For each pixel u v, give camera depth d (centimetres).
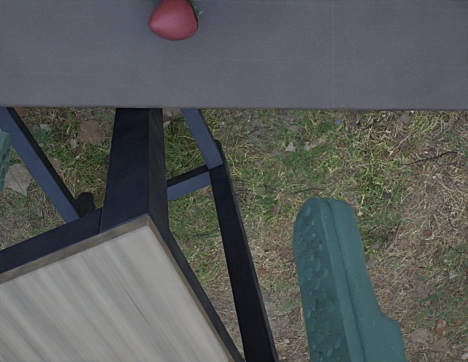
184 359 44.2
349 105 36.7
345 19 33.7
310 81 35.5
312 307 13.0
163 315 41.6
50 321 40.4
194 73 34.2
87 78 33.4
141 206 39.8
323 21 33.6
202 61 33.8
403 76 36.2
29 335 40.8
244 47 33.7
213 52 33.6
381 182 145.1
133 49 32.9
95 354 42.7
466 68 36.5
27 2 30.8
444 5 34.1
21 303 39.2
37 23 31.4
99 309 40.4
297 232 14.8
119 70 33.4
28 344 41.2
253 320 79.4
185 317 42.0
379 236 154.1
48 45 32.1
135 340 42.5
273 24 33.3
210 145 117.0
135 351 43.1
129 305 40.6
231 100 35.4
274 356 73.6
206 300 46.9
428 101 37.3
